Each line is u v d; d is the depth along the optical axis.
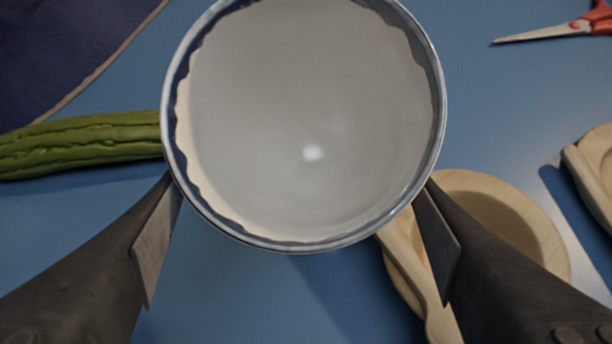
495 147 0.346
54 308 0.076
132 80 0.365
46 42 0.344
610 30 0.436
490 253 0.093
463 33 0.428
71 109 0.343
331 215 0.171
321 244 0.115
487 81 0.390
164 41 0.395
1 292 0.257
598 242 0.301
